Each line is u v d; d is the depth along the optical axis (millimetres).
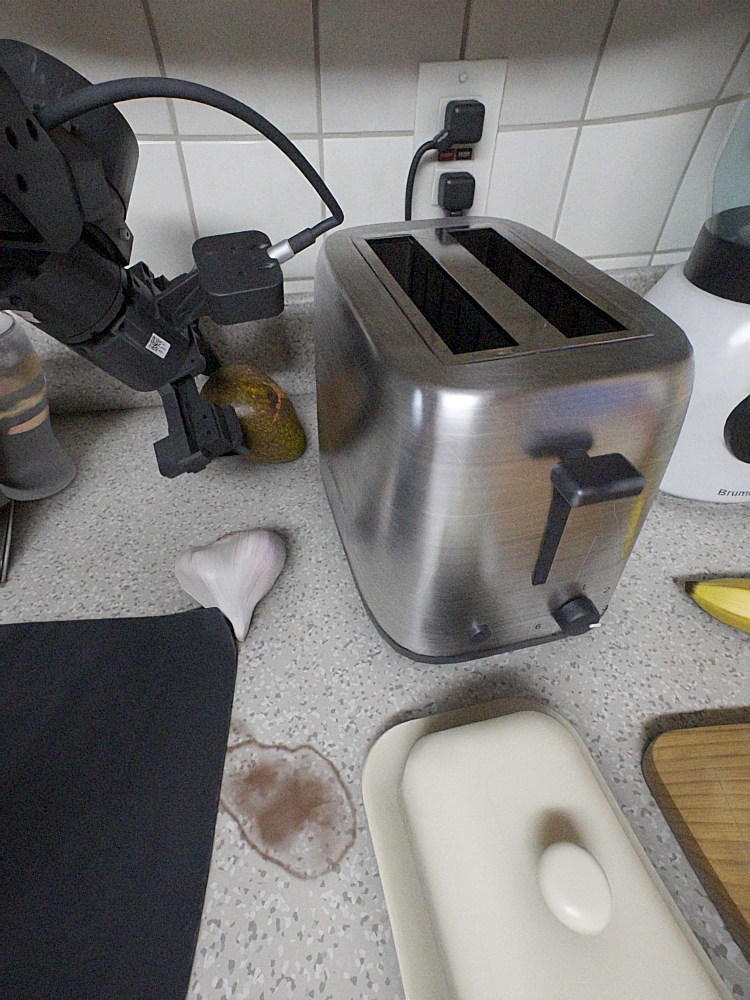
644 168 515
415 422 241
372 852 275
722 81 489
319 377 388
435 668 347
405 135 463
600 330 289
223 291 322
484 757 248
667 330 270
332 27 413
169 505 454
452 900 220
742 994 254
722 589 361
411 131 462
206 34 405
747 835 271
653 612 381
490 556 281
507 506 261
